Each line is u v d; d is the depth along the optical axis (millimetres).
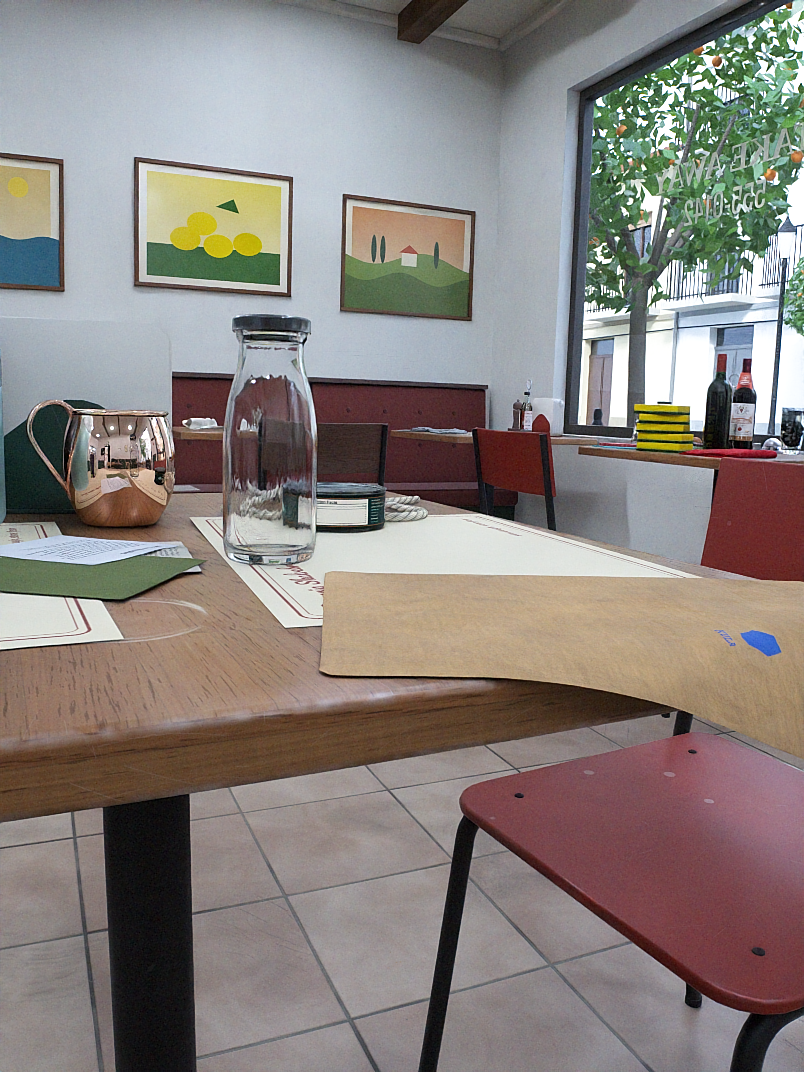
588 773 940
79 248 3922
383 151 4433
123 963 617
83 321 736
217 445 4226
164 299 4110
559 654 349
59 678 304
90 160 3881
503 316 4730
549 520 2178
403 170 4492
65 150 3832
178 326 4156
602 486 3957
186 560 527
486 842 1686
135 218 3983
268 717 283
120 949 616
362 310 4501
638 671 344
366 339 4553
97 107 3857
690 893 702
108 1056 1081
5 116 3711
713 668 360
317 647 356
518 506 4654
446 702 313
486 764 2066
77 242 3914
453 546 626
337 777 1968
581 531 4122
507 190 4640
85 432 647
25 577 463
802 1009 590
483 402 4808
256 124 4154
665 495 3560
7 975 1230
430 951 1333
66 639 351
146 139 3964
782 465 1007
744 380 2689
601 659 347
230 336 4264
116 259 3994
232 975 1258
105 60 3838
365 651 347
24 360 728
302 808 1808
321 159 4310
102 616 391
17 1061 1062
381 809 1815
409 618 402
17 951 1287
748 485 1040
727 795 891
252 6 4058
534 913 1444
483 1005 1209
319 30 4204
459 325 4758
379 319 4565
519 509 4645
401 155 4475
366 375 4584
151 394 761
